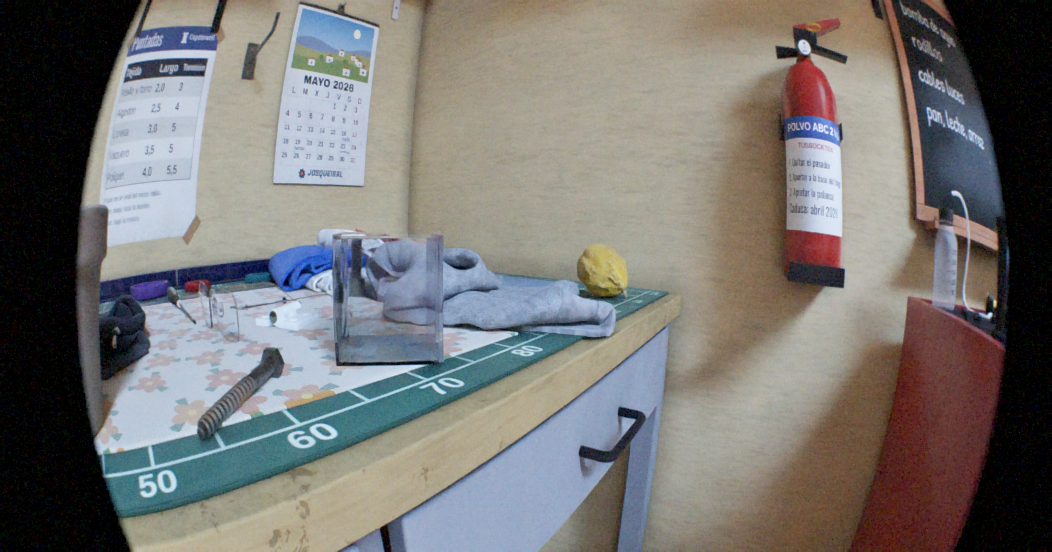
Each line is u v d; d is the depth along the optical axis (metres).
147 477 0.083
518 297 0.447
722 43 0.656
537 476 0.325
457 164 0.980
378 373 0.262
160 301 0.380
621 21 0.752
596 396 0.423
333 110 0.817
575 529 0.891
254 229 0.679
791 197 0.547
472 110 0.949
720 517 0.719
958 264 0.411
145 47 0.307
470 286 0.447
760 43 0.617
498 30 0.898
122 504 0.052
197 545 0.079
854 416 0.571
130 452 0.086
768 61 0.614
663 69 0.722
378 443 0.184
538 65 0.854
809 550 0.611
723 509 0.716
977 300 0.369
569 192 0.842
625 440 0.411
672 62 0.711
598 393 0.427
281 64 0.670
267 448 0.149
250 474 0.125
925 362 0.359
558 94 0.836
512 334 0.387
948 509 0.170
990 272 0.329
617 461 0.829
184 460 0.111
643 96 0.748
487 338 0.369
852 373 0.575
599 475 0.457
